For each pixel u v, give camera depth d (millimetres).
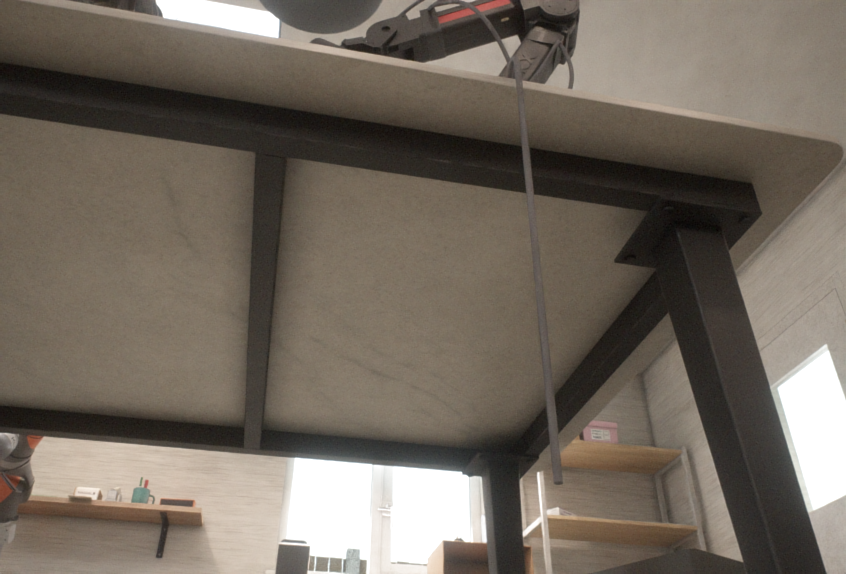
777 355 3543
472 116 761
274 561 3748
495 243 934
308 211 886
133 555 3629
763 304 3697
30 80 703
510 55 2800
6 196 869
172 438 1364
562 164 790
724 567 1317
